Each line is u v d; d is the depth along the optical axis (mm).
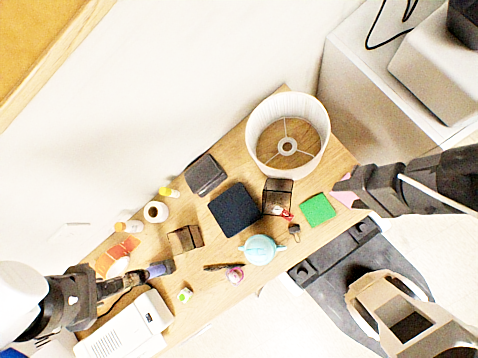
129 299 895
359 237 1171
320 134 729
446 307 1239
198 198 833
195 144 755
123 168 635
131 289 889
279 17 523
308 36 643
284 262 746
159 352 853
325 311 1241
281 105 685
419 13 627
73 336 936
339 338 1371
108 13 328
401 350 536
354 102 798
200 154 831
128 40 373
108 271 811
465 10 488
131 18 350
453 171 294
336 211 711
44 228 645
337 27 680
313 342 1408
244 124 797
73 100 400
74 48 316
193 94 561
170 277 852
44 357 275
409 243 1293
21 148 415
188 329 826
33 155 441
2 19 260
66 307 374
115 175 639
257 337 1497
